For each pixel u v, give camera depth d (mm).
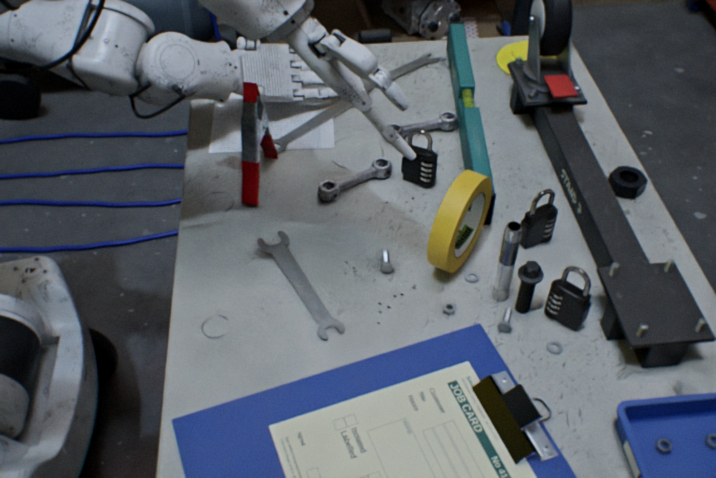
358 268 873
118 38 902
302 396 748
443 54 1195
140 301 1845
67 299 1382
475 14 2477
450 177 986
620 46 2674
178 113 2387
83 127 2335
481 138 963
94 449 1565
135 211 2070
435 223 798
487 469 693
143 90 941
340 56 652
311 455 702
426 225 923
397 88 660
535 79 1032
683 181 2164
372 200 954
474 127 980
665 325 757
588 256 887
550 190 848
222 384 761
